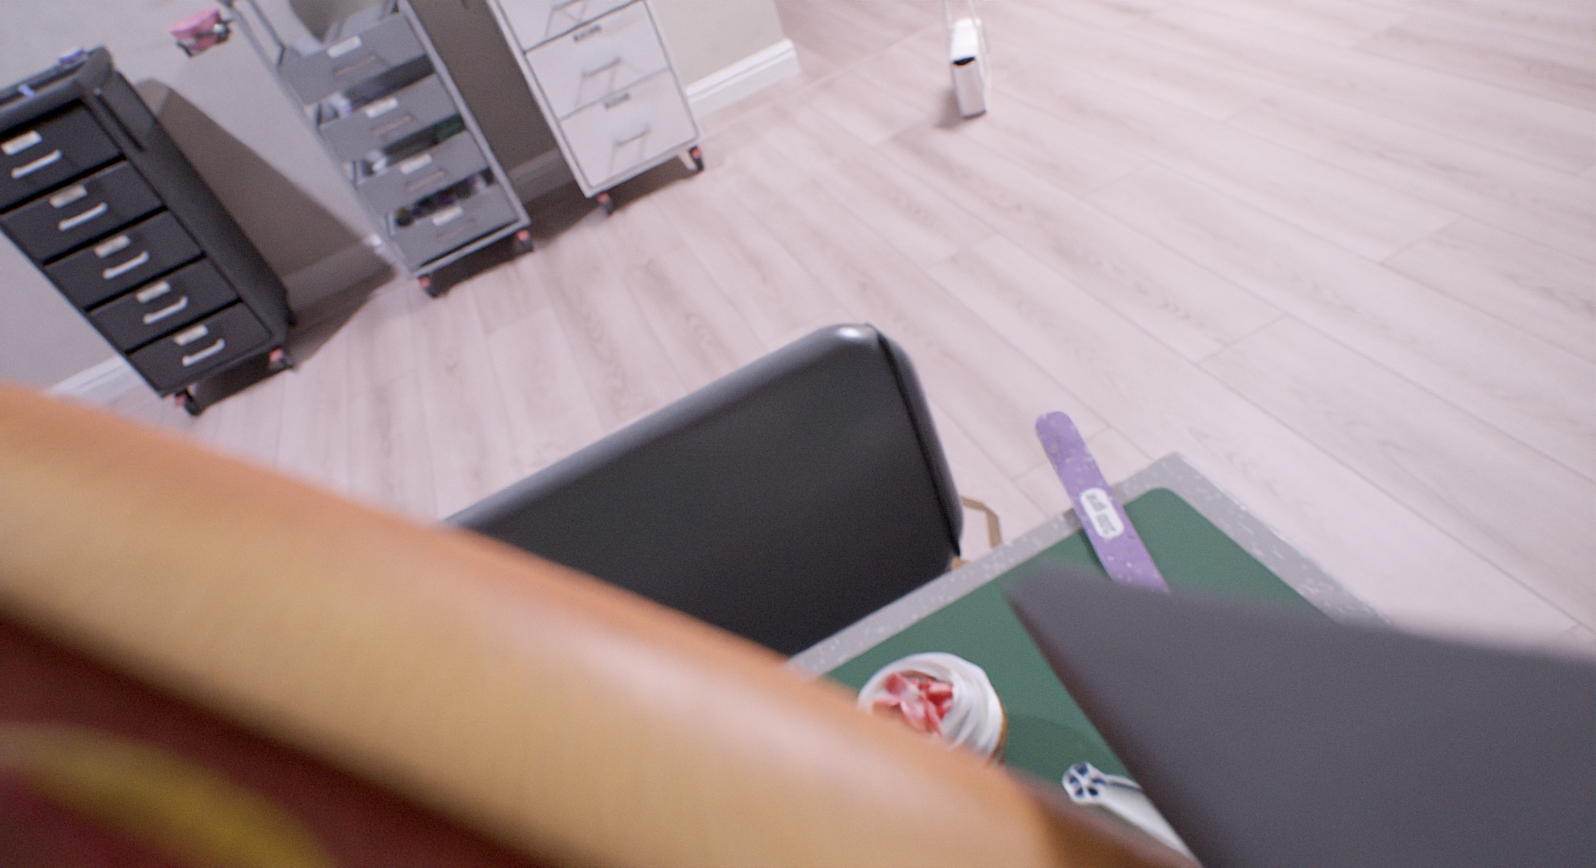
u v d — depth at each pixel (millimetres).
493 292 2806
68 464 62
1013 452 1685
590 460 521
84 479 61
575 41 2629
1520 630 1192
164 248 2537
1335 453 1472
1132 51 2672
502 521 515
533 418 2243
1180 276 1895
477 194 2764
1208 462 1535
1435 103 2055
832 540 586
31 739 56
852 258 2326
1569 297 1554
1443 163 1900
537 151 3186
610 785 51
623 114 2777
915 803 52
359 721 52
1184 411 1631
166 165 2575
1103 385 1738
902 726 60
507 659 55
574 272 2738
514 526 517
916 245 2280
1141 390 1699
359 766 58
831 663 499
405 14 2528
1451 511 1340
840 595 611
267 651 54
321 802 55
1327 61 2315
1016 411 1758
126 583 56
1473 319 1583
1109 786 347
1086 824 55
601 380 2273
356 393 2608
